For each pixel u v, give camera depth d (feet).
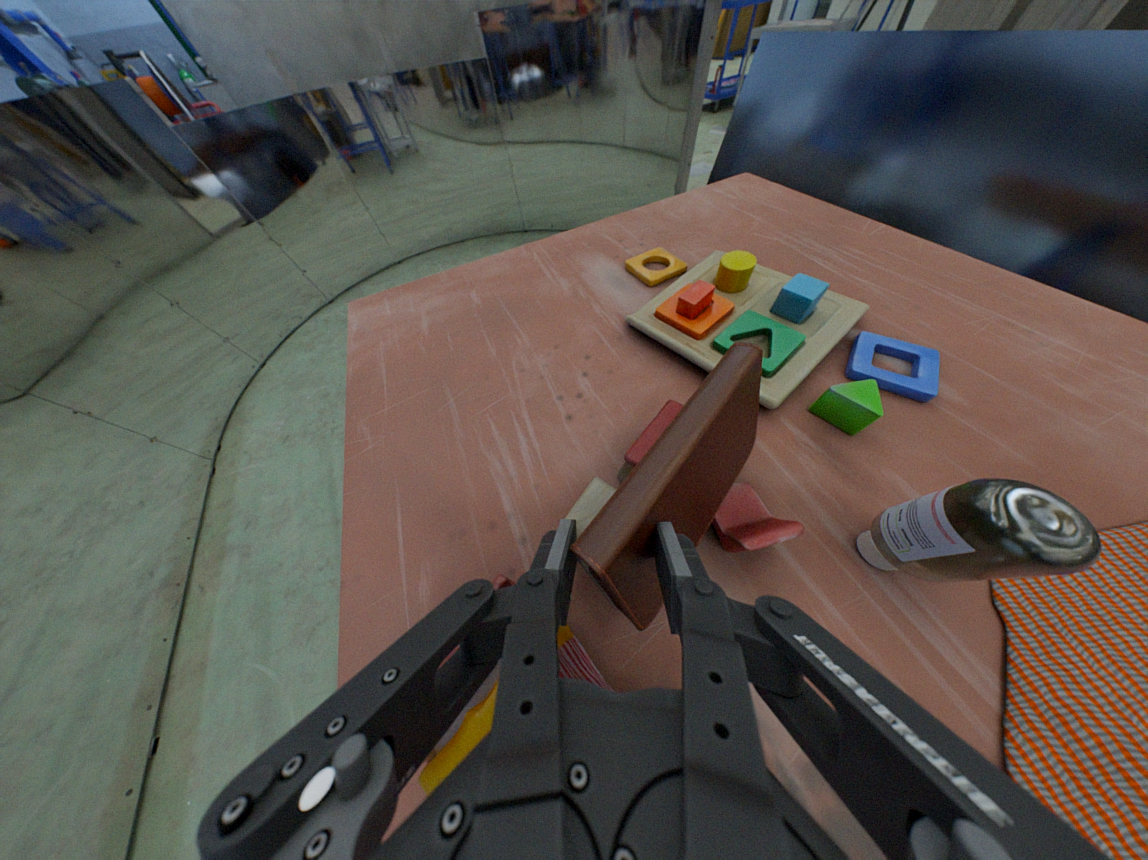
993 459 0.696
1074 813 0.411
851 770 0.188
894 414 0.786
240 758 2.550
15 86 11.867
